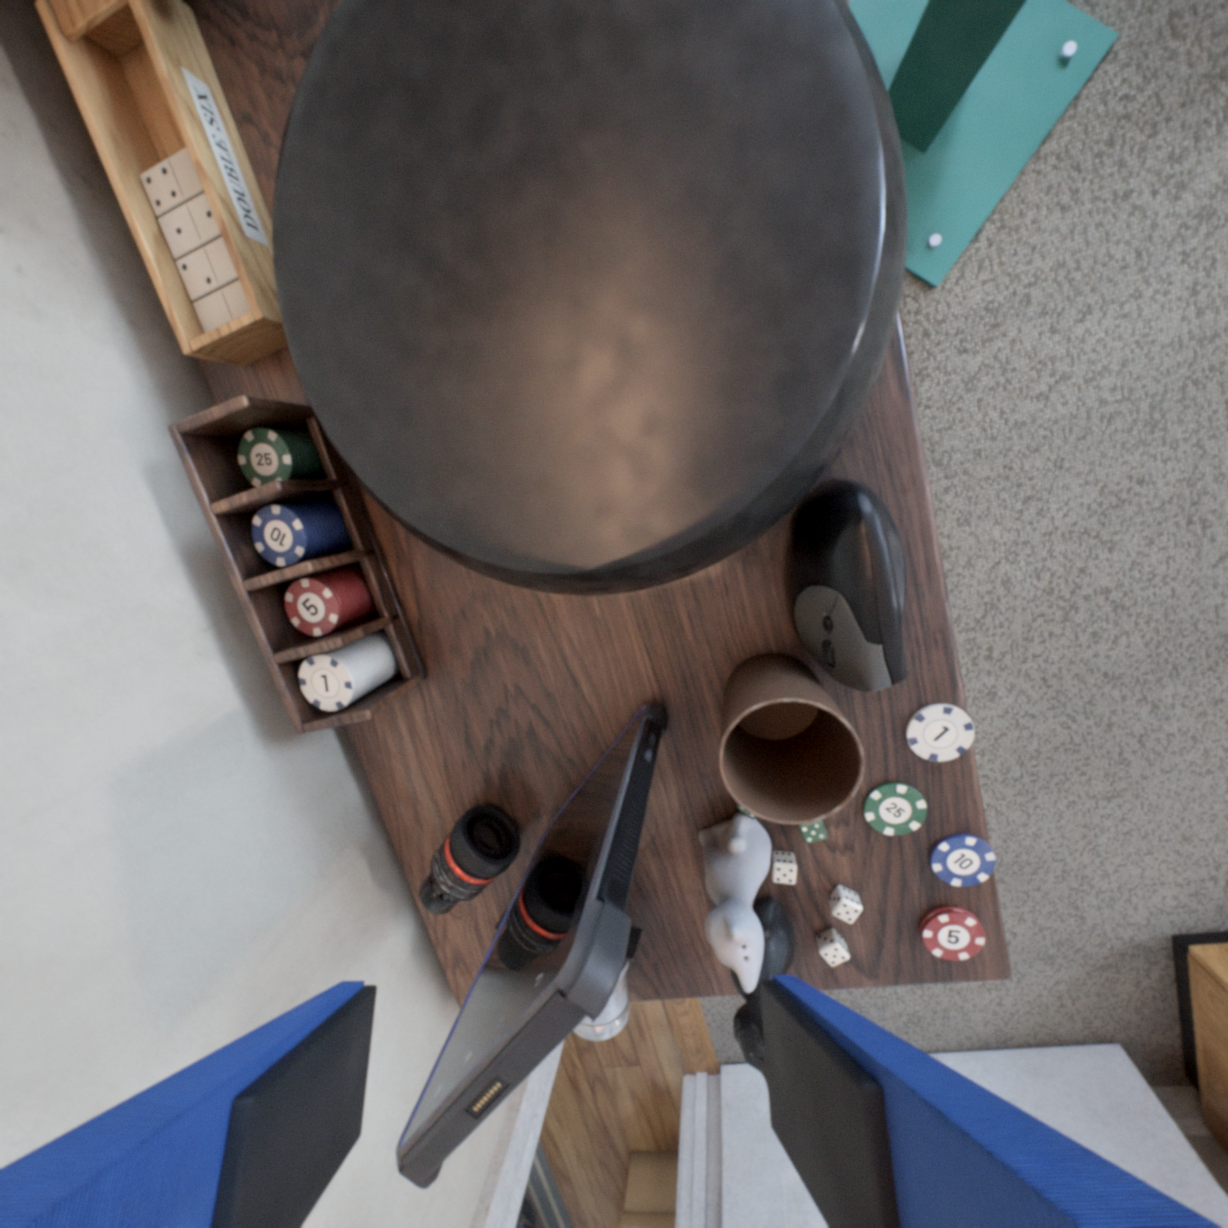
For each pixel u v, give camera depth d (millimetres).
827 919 405
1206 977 1049
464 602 397
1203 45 824
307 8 321
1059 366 954
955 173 906
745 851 363
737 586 357
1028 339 953
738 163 227
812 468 268
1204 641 1016
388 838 488
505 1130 541
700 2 216
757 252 233
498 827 422
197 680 356
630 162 234
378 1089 417
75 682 293
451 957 483
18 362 302
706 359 247
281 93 336
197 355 347
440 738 429
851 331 234
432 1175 216
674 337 247
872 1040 58
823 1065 60
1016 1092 1203
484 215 249
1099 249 905
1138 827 1119
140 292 381
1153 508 980
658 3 219
